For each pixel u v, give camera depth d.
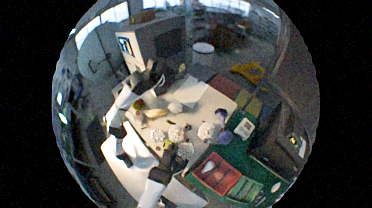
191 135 0.704
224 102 0.841
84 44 0.530
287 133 0.306
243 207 0.313
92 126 1.500
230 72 2.146
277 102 1.689
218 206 0.795
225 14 2.367
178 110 0.741
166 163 0.338
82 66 0.672
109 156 0.592
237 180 0.455
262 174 0.468
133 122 0.764
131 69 0.910
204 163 0.590
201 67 1.421
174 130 0.670
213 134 0.700
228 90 1.178
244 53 2.741
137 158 0.611
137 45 0.471
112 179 0.984
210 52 1.449
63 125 0.646
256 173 0.490
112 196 0.741
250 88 1.907
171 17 0.495
